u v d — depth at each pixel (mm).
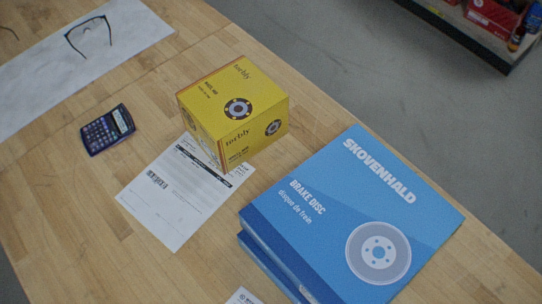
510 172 1936
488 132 2069
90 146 1058
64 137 1089
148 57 1248
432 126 2090
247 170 1028
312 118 1113
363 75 2280
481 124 2097
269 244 787
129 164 1040
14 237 927
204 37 1291
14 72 1237
